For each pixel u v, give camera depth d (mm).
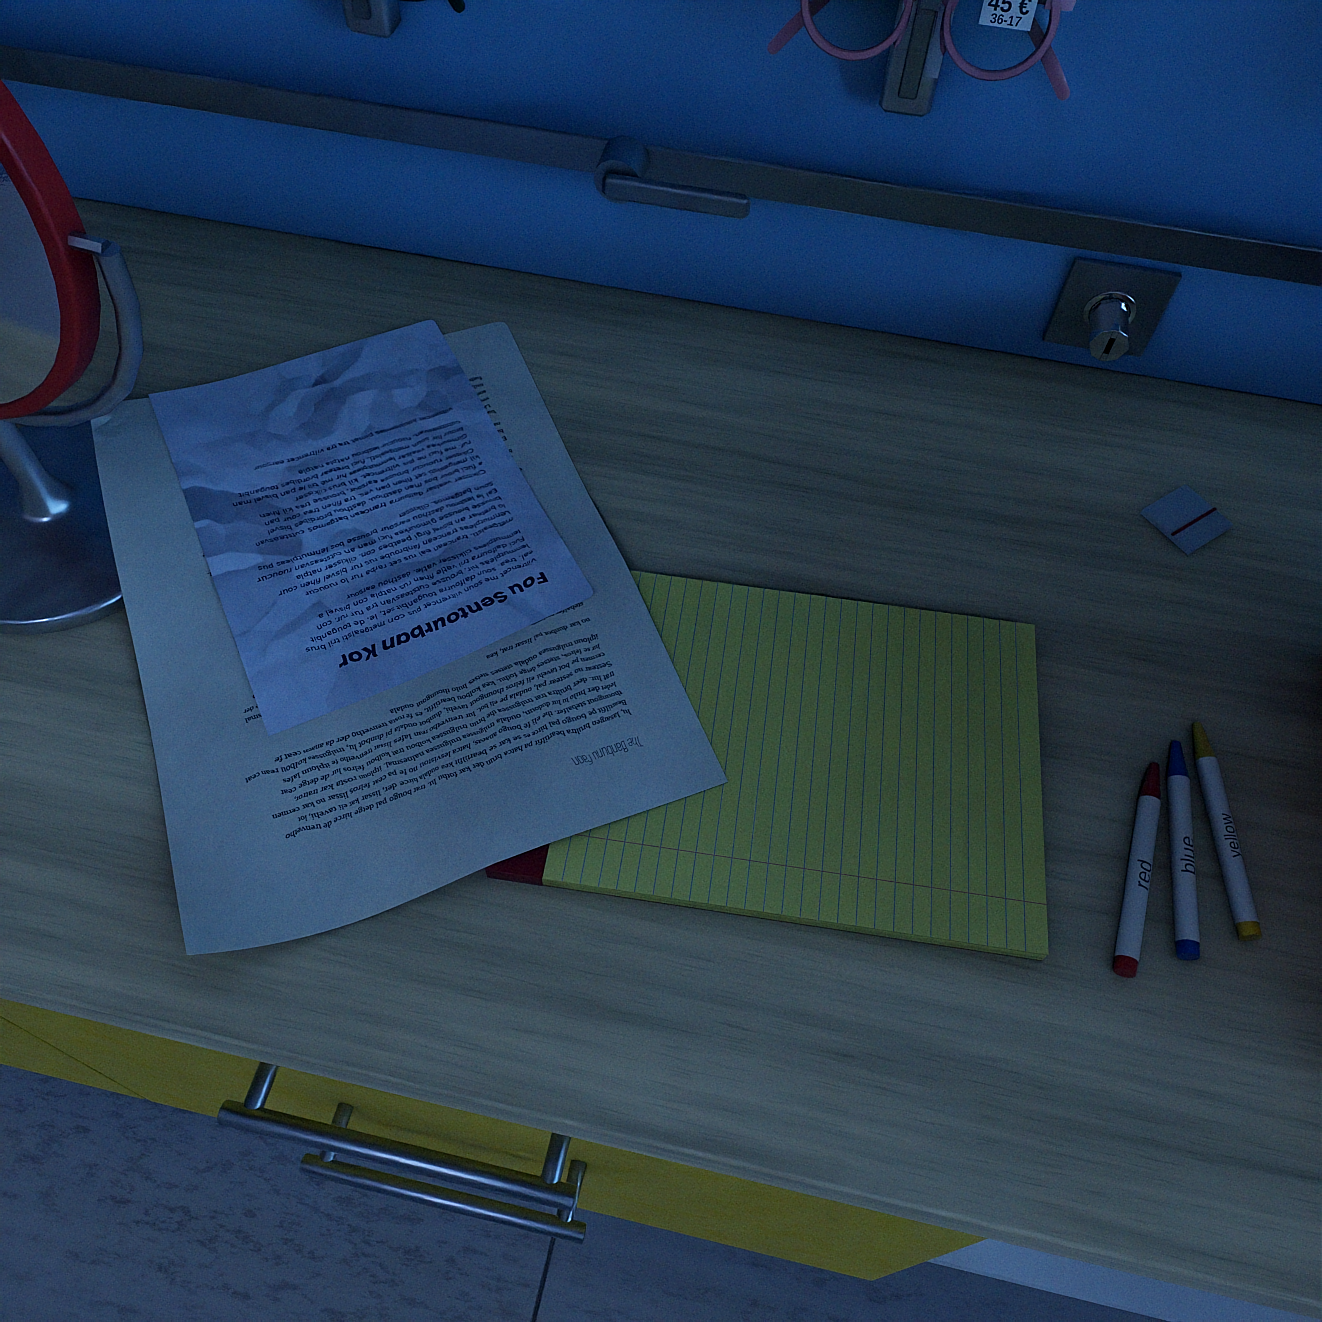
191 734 453
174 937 408
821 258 563
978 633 481
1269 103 456
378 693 465
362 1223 824
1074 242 502
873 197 505
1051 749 460
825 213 541
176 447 525
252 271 608
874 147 508
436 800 435
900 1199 367
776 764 444
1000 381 576
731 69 493
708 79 499
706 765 442
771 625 480
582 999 400
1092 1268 732
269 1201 830
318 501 520
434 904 418
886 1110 382
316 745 452
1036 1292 810
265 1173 840
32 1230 816
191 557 494
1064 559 514
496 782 436
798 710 458
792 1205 545
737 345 586
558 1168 449
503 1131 551
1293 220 494
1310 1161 377
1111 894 426
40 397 401
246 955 405
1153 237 491
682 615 482
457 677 467
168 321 585
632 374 572
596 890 418
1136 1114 383
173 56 548
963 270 551
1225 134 470
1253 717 470
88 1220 820
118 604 483
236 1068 570
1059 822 442
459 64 519
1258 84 451
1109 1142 378
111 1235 815
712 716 455
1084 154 490
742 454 544
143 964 403
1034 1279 728
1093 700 473
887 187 499
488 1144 600
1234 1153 377
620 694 458
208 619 482
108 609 481
